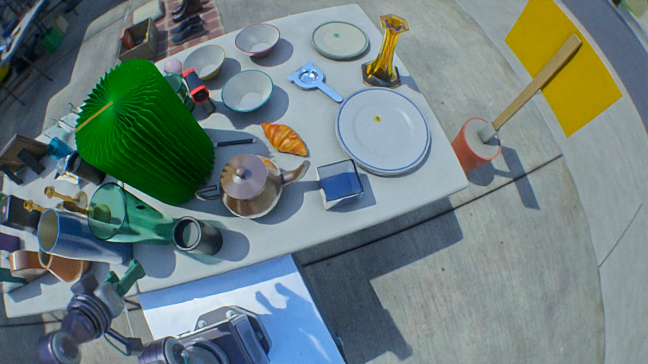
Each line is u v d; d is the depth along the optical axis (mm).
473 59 1609
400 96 650
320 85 690
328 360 670
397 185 617
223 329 513
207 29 1808
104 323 266
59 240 363
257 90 698
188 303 735
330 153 649
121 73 411
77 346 198
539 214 1265
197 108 713
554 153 1367
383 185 619
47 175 704
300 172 547
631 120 1407
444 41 1664
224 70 746
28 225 589
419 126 628
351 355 1156
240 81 677
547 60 560
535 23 532
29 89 1993
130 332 1226
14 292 582
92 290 284
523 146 1396
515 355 1043
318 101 692
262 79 669
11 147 543
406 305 1207
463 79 1556
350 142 625
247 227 611
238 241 603
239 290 741
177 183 570
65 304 571
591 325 977
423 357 1119
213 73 687
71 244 395
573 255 1157
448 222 1305
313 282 1271
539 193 1301
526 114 1462
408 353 1134
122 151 364
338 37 744
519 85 1536
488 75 1564
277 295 732
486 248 1247
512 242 1239
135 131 364
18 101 1974
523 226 1257
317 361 671
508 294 1159
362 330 1189
